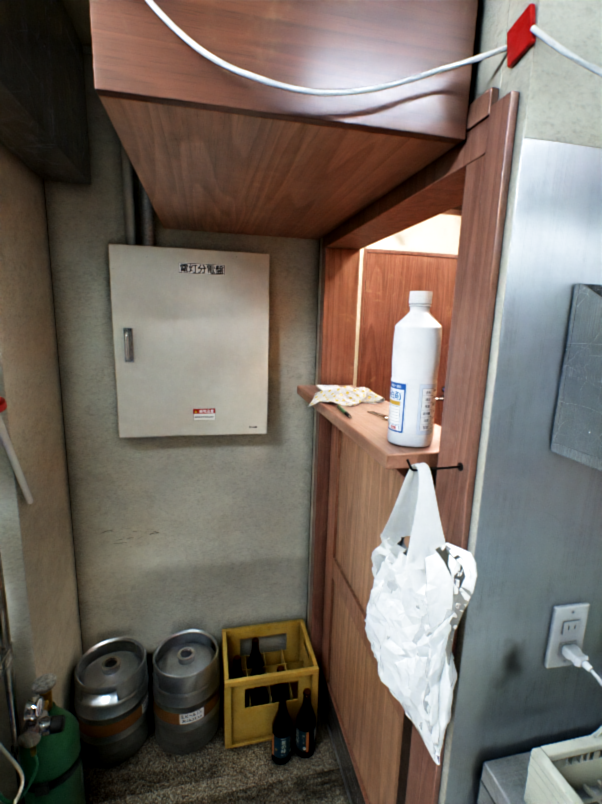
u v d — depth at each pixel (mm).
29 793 1085
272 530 1719
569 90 549
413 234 2936
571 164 569
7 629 1095
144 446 1541
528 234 576
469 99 657
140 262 1320
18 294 1128
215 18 541
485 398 629
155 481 1575
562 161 566
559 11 526
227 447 1609
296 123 605
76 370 1441
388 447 778
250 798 1387
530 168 558
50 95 992
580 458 597
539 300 600
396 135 636
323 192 928
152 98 547
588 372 583
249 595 1754
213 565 1692
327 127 615
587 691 783
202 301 1383
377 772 1181
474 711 730
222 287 1388
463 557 549
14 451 1048
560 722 783
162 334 1376
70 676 1498
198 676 1481
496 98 590
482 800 745
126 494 1561
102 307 1420
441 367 3184
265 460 1653
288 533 1737
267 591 1768
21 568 1140
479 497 647
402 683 655
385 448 771
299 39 567
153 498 1586
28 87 869
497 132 575
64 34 1099
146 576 1640
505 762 742
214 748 1545
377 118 608
